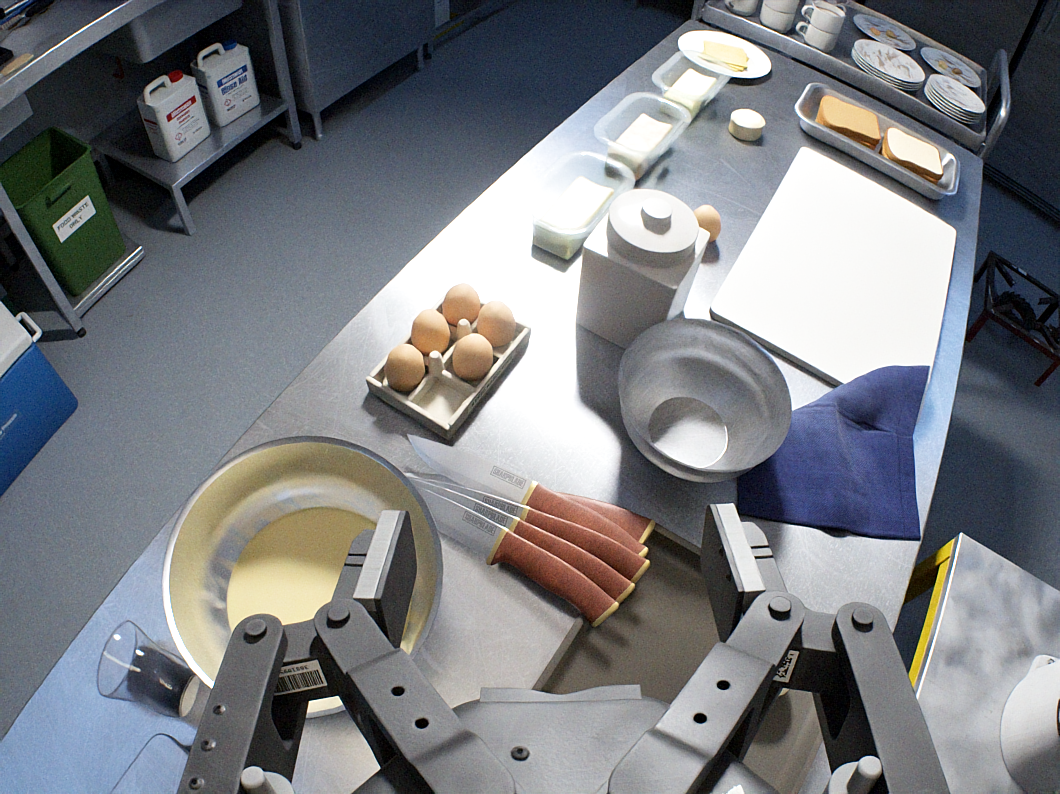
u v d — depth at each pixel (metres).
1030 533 1.652
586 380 0.750
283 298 1.954
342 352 0.752
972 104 1.248
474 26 2.956
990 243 2.373
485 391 0.722
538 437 0.707
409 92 2.592
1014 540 1.639
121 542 1.497
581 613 0.589
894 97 1.277
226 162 2.314
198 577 0.535
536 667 0.579
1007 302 2.007
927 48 1.452
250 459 0.558
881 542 0.659
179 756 0.471
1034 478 1.759
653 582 0.626
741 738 0.122
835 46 1.386
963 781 0.534
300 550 0.587
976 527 1.660
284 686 0.134
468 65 2.732
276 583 0.568
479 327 0.734
